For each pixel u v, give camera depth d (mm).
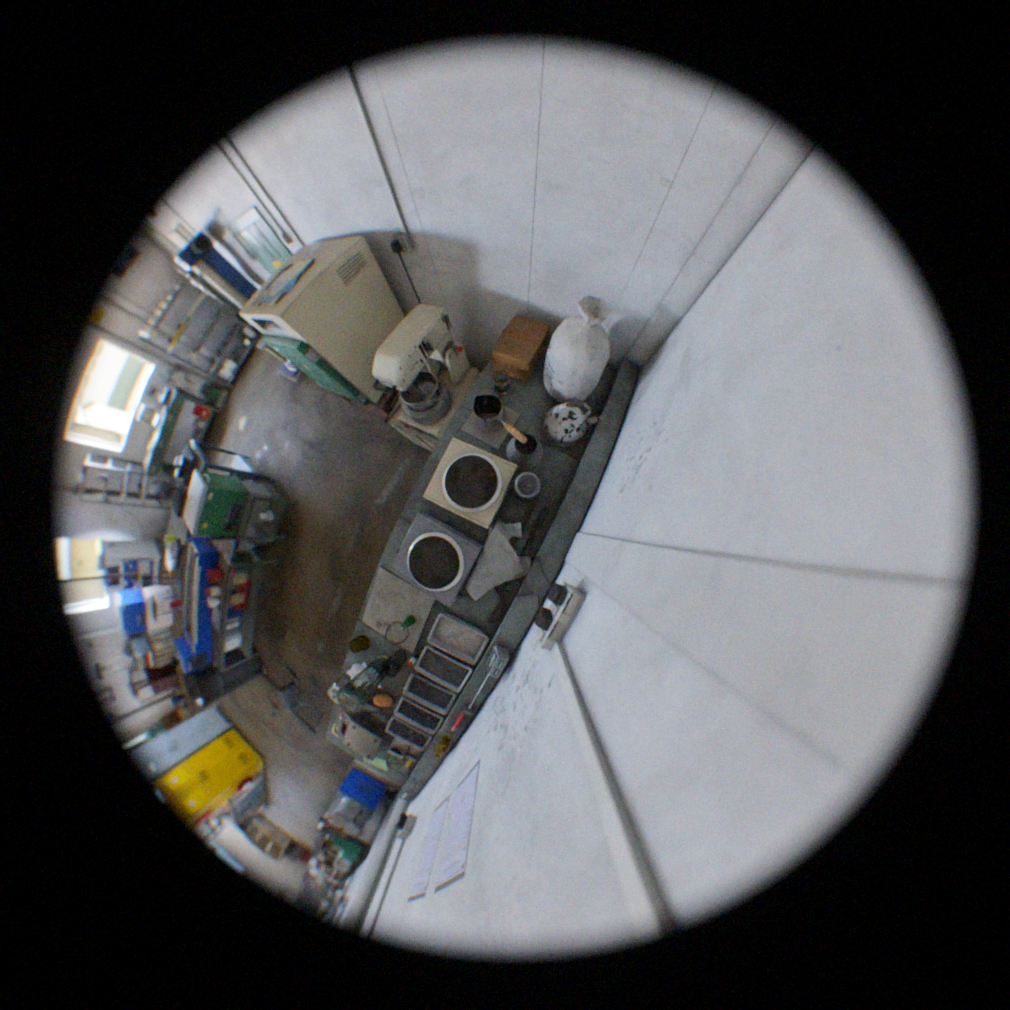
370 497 1737
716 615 156
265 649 1512
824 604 66
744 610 129
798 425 127
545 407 933
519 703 453
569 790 155
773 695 68
